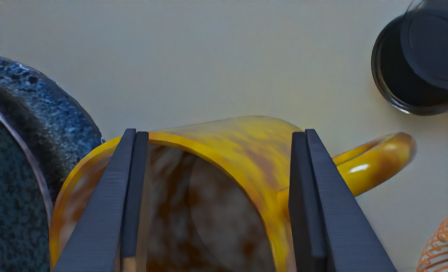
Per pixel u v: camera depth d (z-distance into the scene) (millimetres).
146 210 141
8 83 356
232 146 298
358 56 352
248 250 378
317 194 130
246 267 380
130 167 136
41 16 408
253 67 370
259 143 316
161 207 368
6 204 415
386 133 352
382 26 346
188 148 287
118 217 122
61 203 311
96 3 395
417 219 354
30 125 340
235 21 370
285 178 307
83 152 354
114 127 402
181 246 375
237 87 375
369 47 349
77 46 403
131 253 119
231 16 370
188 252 376
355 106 356
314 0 355
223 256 383
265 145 318
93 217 122
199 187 382
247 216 375
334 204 125
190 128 307
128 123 399
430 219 351
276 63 366
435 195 349
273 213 283
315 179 132
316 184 131
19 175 409
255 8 365
